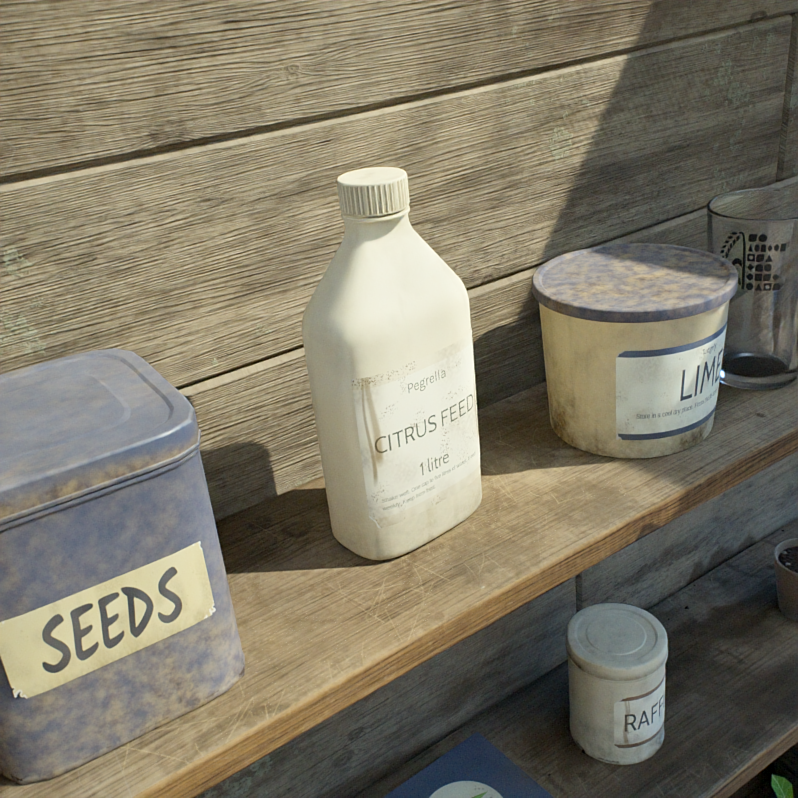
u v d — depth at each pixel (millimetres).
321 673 528
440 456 606
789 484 1146
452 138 698
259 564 624
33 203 543
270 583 604
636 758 858
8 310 554
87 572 451
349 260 548
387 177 540
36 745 470
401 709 864
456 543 625
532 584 594
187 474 466
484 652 908
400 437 578
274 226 635
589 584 975
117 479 441
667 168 844
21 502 421
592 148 783
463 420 612
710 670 954
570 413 709
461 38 674
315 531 652
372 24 630
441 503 620
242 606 586
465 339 594
